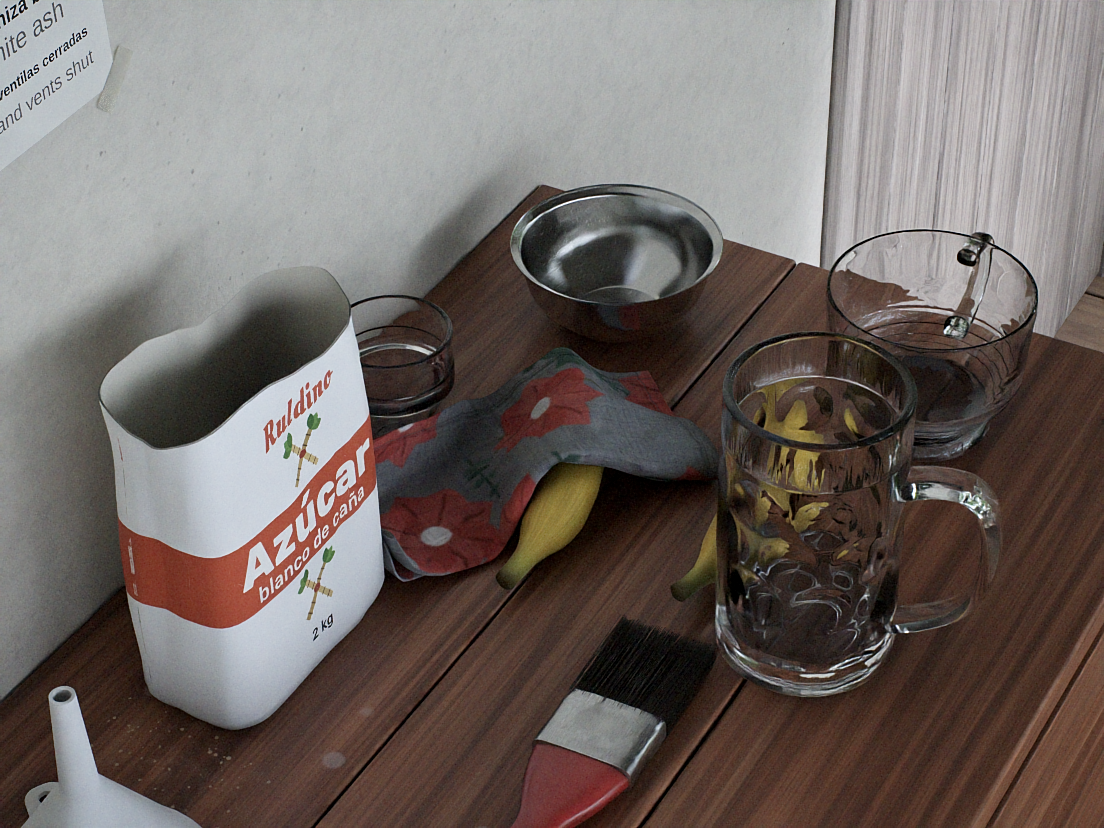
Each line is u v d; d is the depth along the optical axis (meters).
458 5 1.372
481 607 1.228
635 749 1.128
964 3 2.173
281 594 1.134
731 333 1.404
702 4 1.669
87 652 1.207
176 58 1.151
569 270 1.434
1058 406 1.346
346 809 1.123
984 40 2.258
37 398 1.136
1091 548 1.255
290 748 1.154
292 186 1.276
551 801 1.106
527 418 1.311
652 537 1.267
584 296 1.432
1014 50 2.352
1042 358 1.380
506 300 1.433
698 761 1.143
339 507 1.162
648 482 1.301
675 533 1.269
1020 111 2.435
